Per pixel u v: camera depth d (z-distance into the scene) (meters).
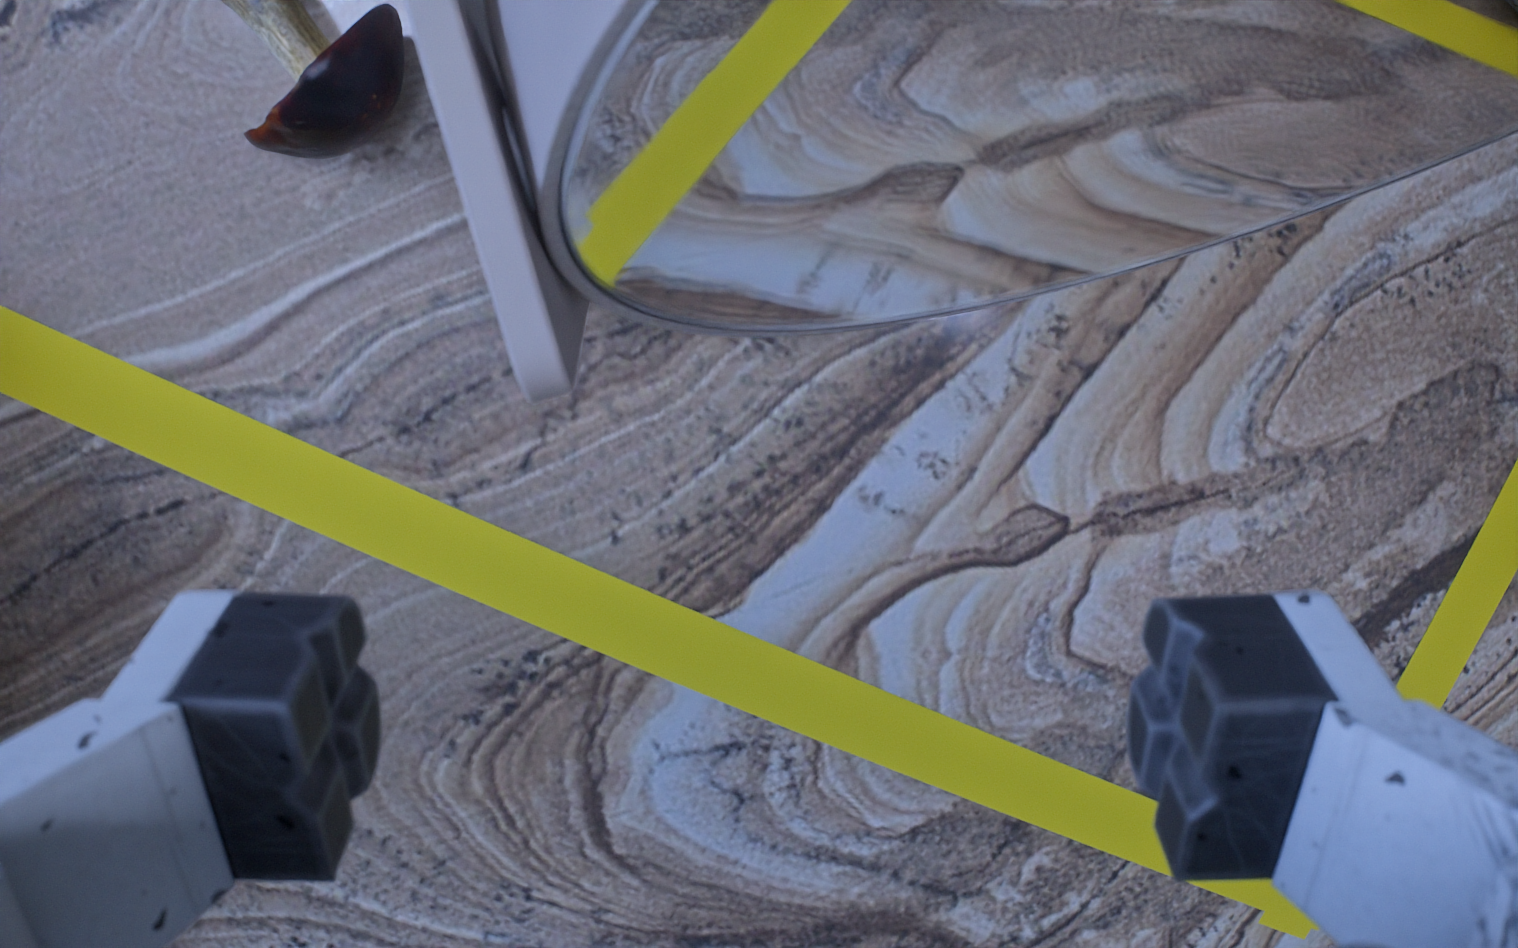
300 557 0.250
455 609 0.257
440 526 0.253
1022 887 0.290
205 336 0.238
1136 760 0.103
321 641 0.094
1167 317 0.263
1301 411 0.272
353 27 0.200
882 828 0.281
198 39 0.226
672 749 0.270
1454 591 0.288
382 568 0.253
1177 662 0.095
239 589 0.250
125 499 0.243
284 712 0.085
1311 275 0.266
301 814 0.089
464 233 0.241
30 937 0.070
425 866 0.269
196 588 0.249
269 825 0.090
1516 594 0.291
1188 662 0.094
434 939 0.273
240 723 0.085
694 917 0.280
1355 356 0.271
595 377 0.250
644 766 0.270
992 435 0.264
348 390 0.244
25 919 0.076
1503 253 0.271
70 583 0.245
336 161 0.235
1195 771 0.092
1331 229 0.264
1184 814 0.091
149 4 0.223
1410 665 0.291
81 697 0.250
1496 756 0.077
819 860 0.281
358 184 0.236
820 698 0.272
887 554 0.267
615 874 0.275
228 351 0.240
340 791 0.095
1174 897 0.297
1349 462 0.277
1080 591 0.275
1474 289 0.272
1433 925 0.079
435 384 0.246
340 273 0.239
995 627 0.274
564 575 0.258
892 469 0.263
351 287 0.240
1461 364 0.275
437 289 0.242
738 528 0.261
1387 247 0.267
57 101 0.225
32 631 0.246
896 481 0.263
